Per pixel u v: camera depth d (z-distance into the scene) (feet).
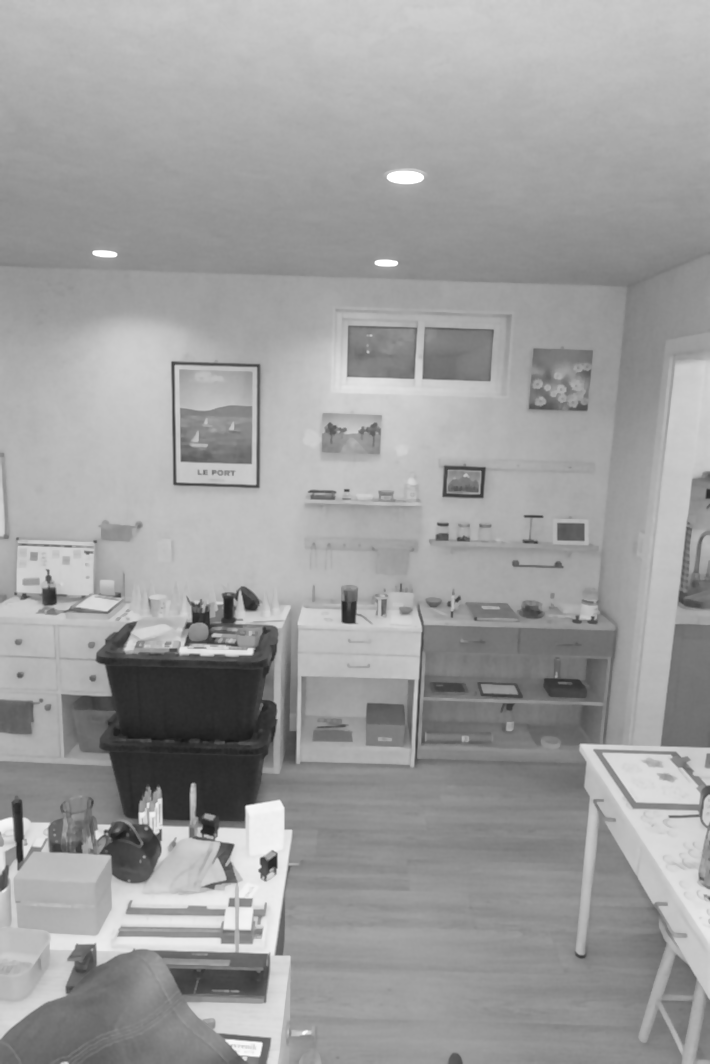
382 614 11.682
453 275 11.062
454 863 9.358
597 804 6.832
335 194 6.868
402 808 10.581
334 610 12.036
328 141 5.455
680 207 6.935
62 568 12.068
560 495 12.163
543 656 11.620
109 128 5.330
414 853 9.538
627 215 7.285
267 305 11.593
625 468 11.403
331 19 3.695
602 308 11.598
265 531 12.281
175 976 4.231
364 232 8.396
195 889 5.087
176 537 12.301
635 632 10.672
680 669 10.779
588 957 7.835
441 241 8.739
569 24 3.670
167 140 5.544
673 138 5.172
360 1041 6.721
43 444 12.009
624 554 11.333
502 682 12.492
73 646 11.160
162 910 4.825
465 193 6.698
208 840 5.585
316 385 11.827
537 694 12.023
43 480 12.121
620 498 11.576
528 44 3.887
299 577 12.431
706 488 12.139
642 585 10.470
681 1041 6.831
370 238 8.700
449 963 7.689
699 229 7.758
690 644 10.706
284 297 11.570
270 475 12.103
